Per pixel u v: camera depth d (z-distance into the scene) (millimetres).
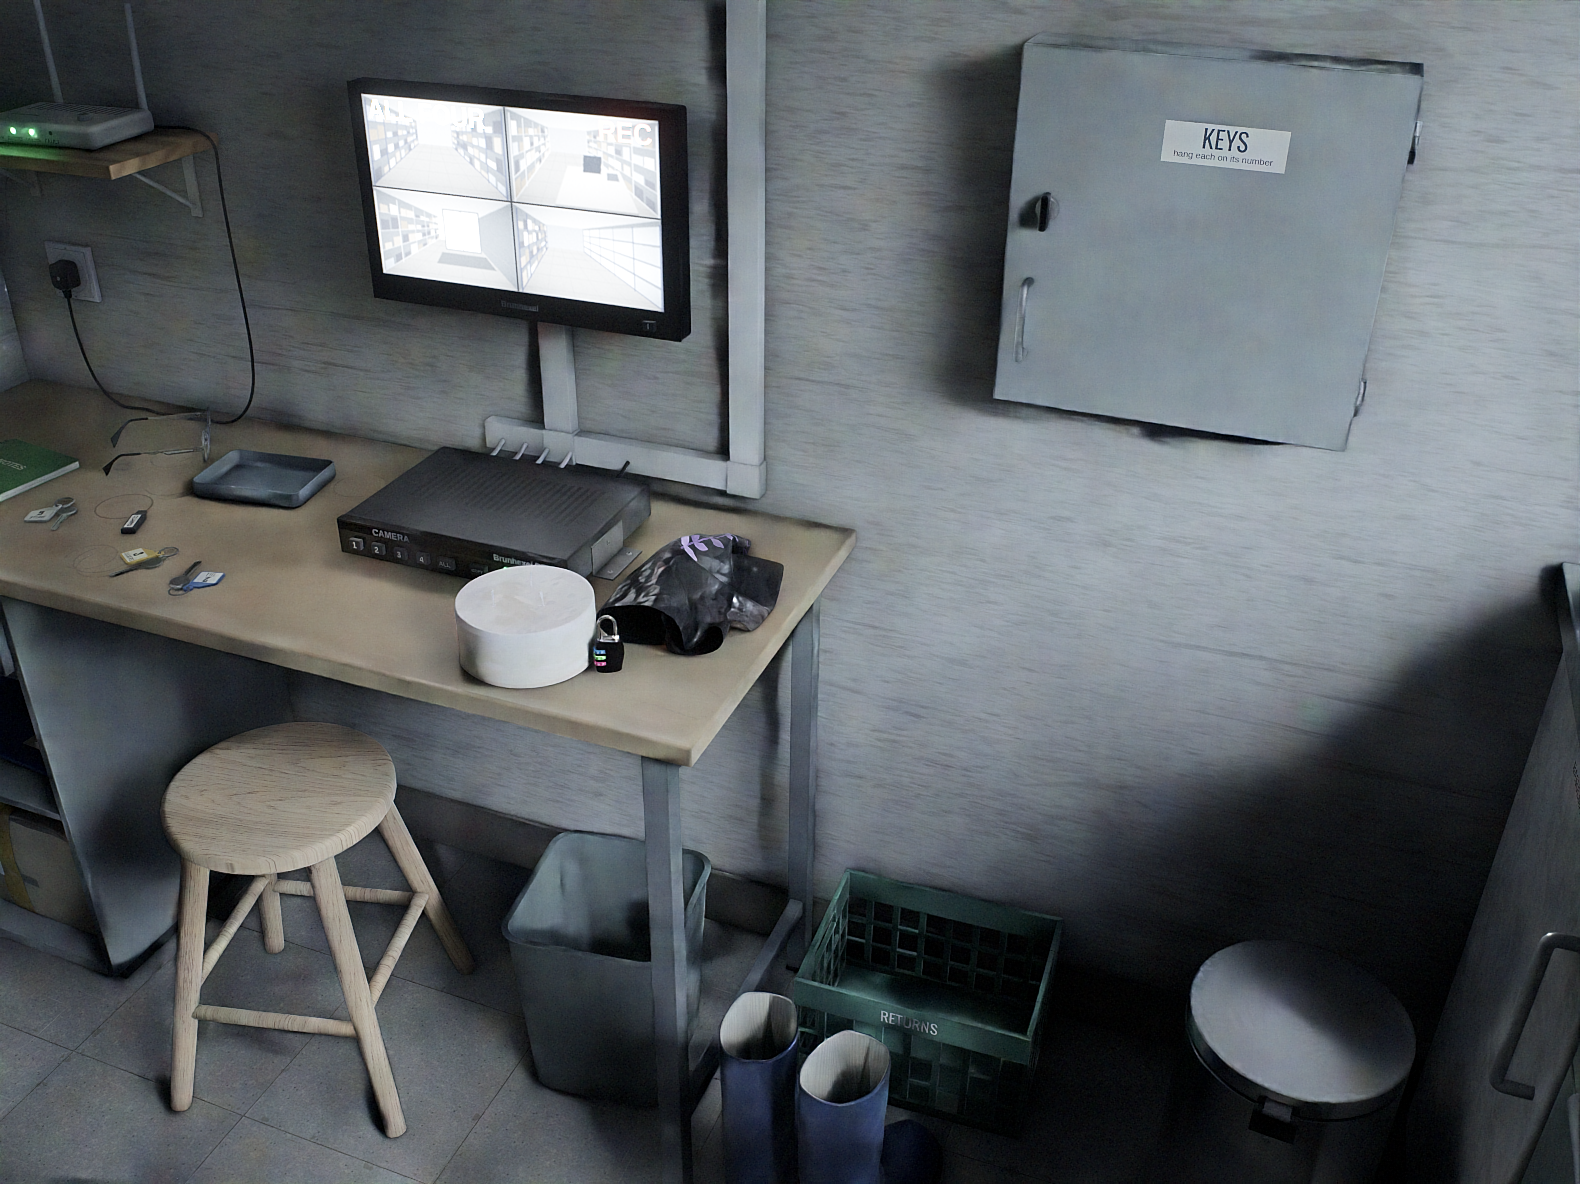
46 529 1822
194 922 1826
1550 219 1406
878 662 1946
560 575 1599
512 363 1933
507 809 2347
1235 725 1796
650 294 1721
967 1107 1962
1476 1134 1483
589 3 1658
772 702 2044
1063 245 1504
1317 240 1411
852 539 1847
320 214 1931
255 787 1841
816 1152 1556
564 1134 1919
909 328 1705
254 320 2059
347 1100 1961
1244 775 1825
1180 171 1427
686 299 1729
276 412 2125
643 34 1653
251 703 2290
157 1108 1940
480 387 1970
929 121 1583
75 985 2134
